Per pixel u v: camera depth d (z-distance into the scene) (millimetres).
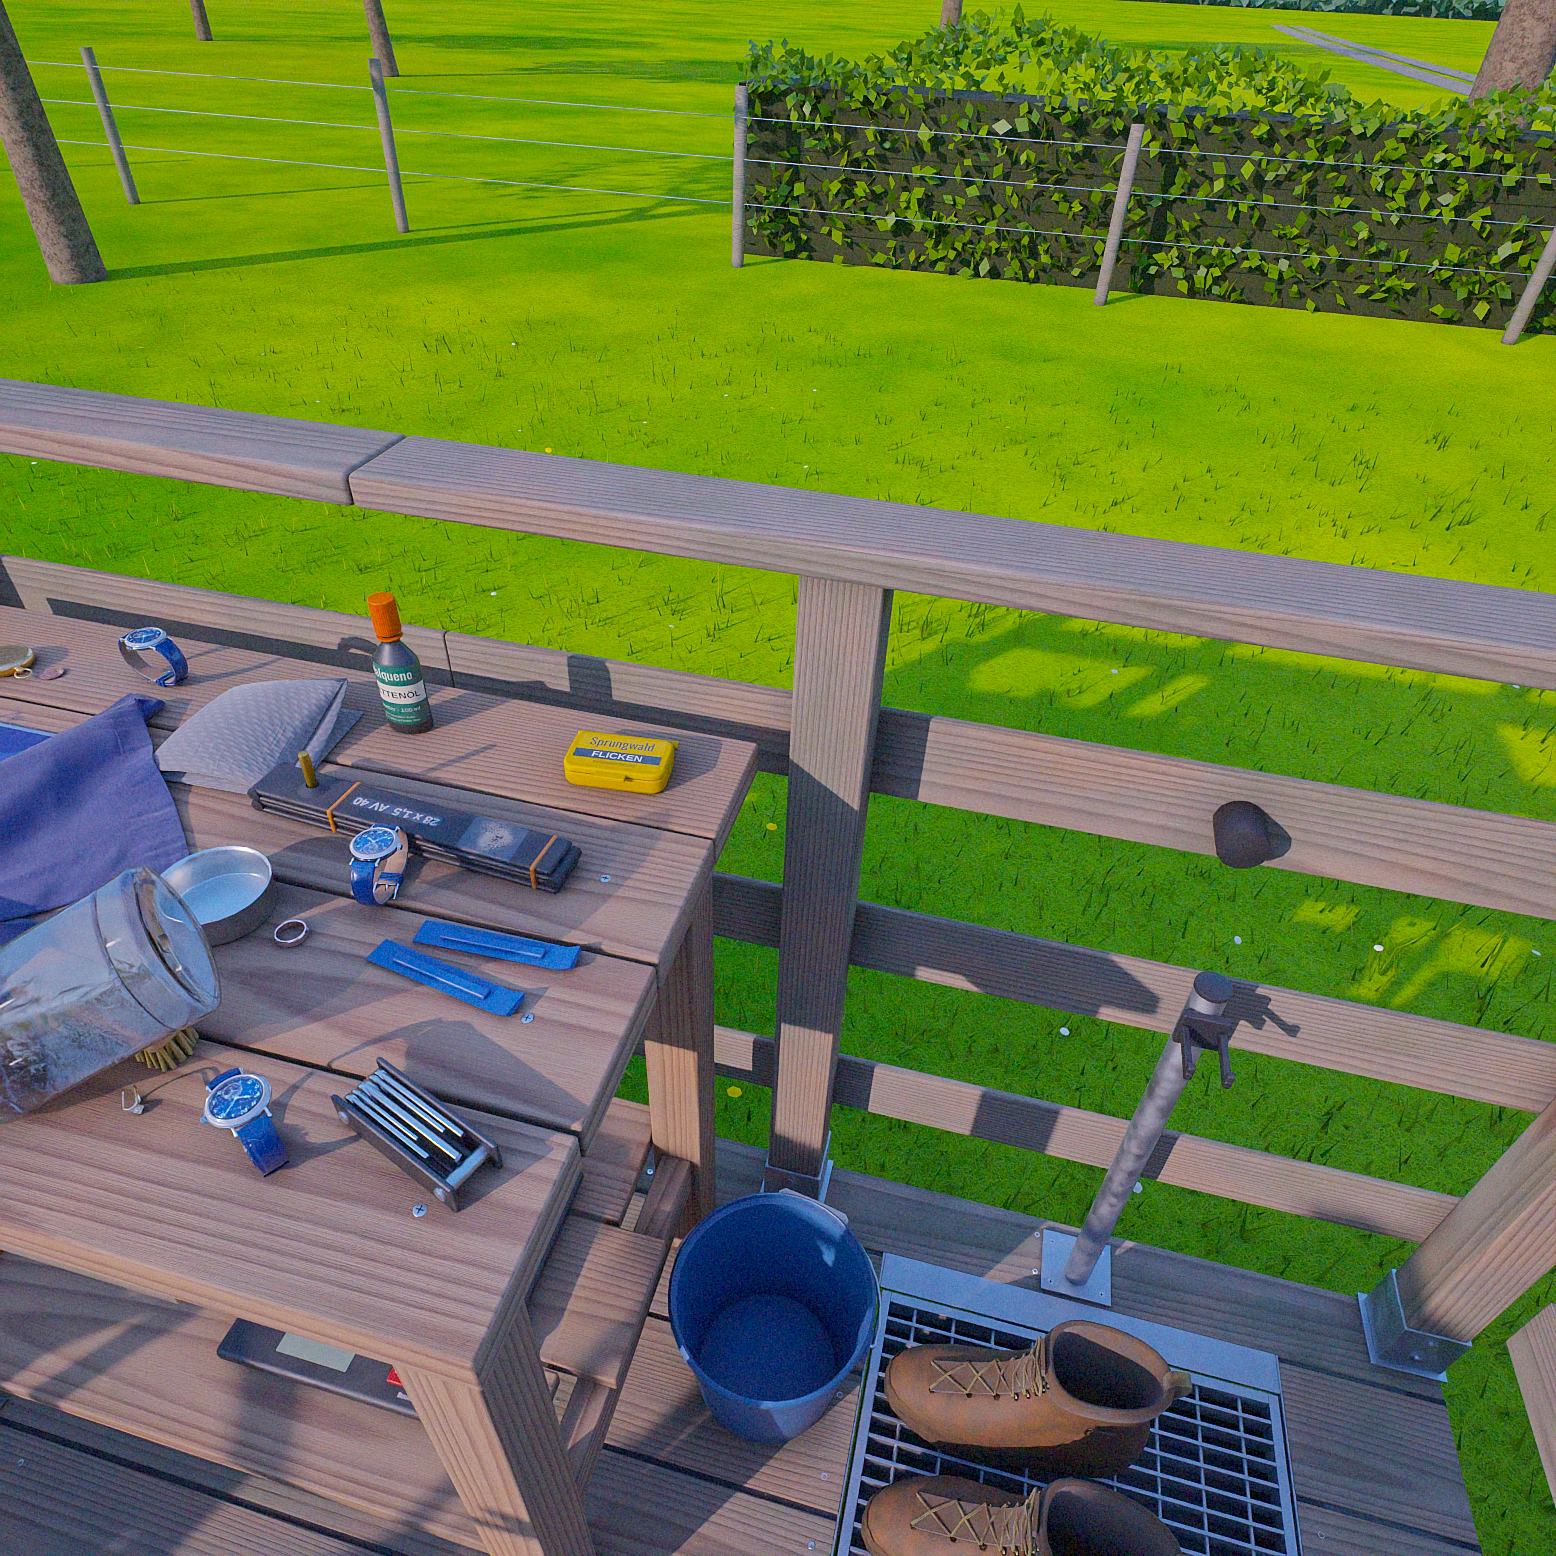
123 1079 595
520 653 989
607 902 723
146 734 842
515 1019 641
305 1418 940
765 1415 1057
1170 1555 946
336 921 699
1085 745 898
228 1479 1111
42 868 723
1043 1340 1077
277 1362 956
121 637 889
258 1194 544
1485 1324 1161
